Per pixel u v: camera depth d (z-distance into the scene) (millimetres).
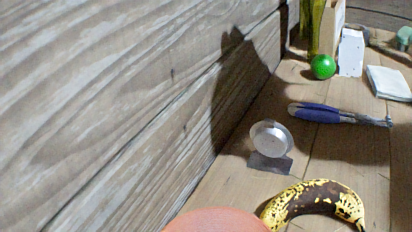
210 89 438
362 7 1502
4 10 149
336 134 499
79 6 208
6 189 170
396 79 615
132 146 304
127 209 304
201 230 243
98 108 248
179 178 396
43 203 203
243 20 515
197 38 383
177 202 401
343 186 348
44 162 201
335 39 782
